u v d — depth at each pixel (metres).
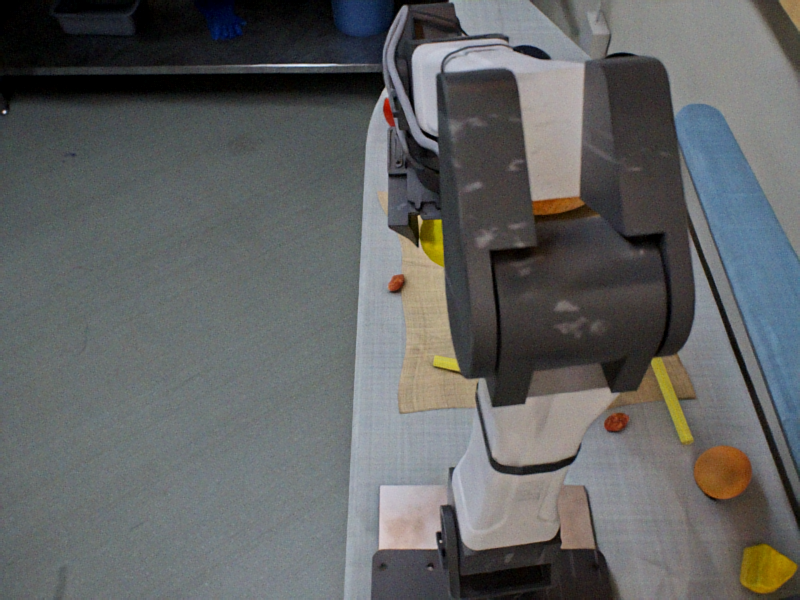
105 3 2.544
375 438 0.668
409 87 0.479
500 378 0.276
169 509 1.539
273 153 2.314
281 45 2.373
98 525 1.517
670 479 0.639
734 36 0.816
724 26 0.841
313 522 1.517
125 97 2.522
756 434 0.668
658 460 0.651
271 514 1.529
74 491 1.567
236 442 1.641
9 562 1.468
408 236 0.688
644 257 0.263
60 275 1.979
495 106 0.259
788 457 0.707
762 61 0.753
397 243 0.832
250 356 1.797
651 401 0.692
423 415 0.684
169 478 1.585
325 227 2.092
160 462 1.610
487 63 0.331
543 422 0.317
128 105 2.491
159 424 1.673
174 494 1.561
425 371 0.715
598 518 0.617
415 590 0.561
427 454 0.657
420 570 0.571
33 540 1.497
